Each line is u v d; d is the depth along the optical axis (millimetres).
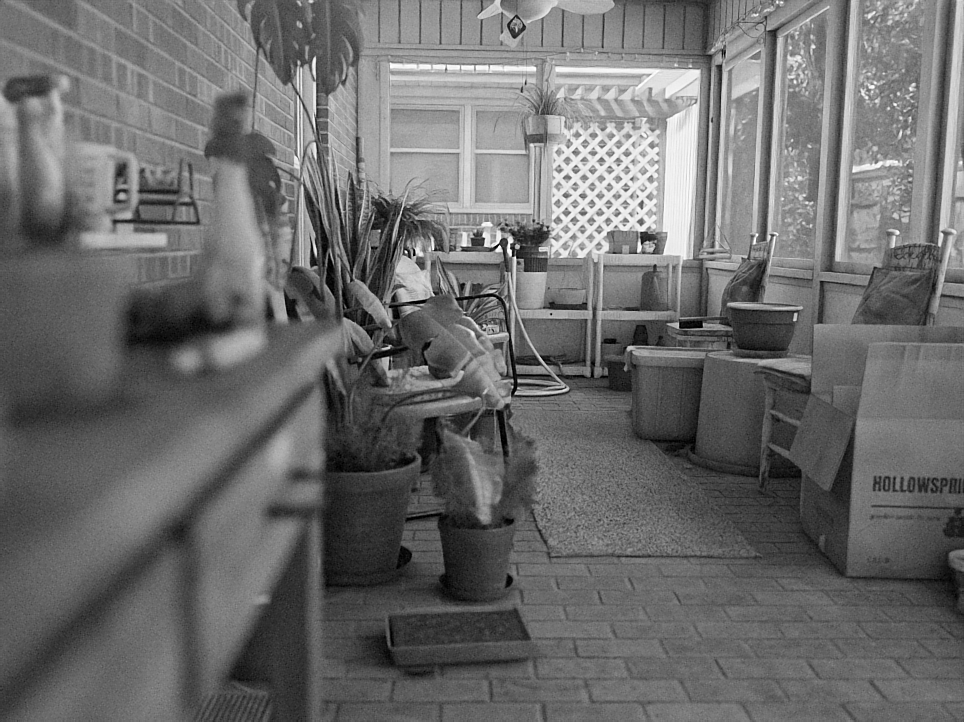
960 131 3614
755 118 6096
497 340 5393
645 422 4545
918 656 2228
